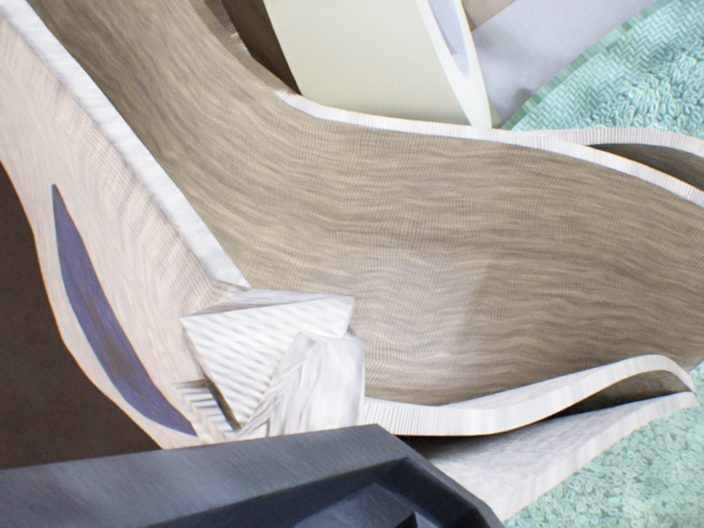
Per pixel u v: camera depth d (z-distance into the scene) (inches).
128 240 4.13
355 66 7.02
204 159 7.92
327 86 7.09
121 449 48.01
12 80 5.03
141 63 8.26
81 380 47.22
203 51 7.53
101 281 6.26
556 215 7.72
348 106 7.17
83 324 8.26
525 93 9.13
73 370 47.12
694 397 8.40
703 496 9.81
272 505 2.37
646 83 8.74
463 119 7.34
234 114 7.51
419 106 7.20
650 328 8.40
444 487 3.42
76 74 4.57
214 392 3.49
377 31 6.93
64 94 4.43
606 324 8.38
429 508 3.46
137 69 8.33
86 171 4.34
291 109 7.11
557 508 10.05
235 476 2.13
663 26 8.58
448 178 7.41
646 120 8.86
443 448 6.33
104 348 7.73
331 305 3.58
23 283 46.17
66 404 47.63
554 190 7.54
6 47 4.81
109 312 6.53
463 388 8.45
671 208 7.46
